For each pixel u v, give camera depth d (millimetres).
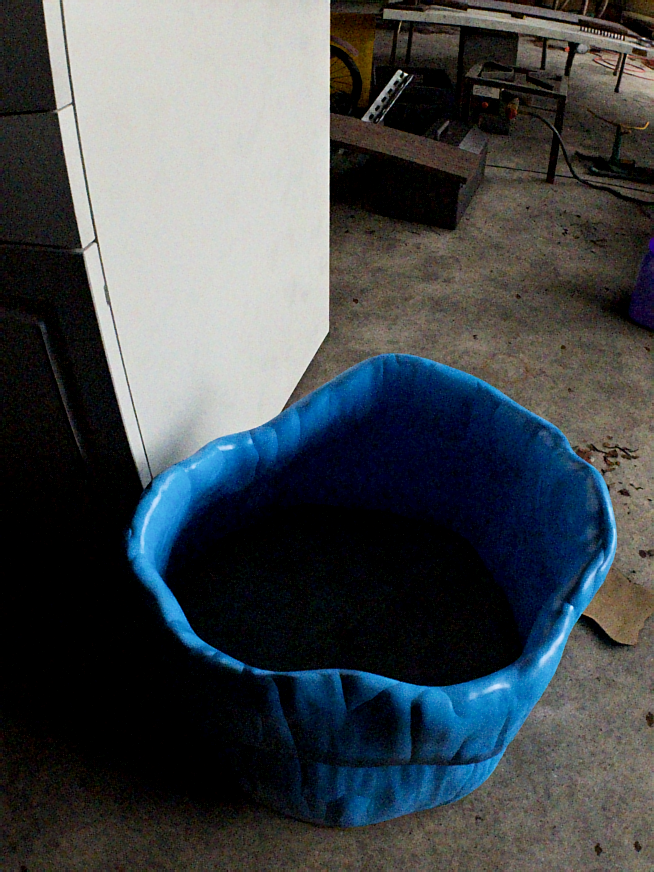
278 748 461
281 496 863
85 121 461
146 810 663
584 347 1275
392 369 697
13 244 538
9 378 673
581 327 1325
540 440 617
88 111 460
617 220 1723
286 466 776
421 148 1518
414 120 1876
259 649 731
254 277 880
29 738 715
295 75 817
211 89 628
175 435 770
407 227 1621
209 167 678
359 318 1330
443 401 689
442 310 1354
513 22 1874
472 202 1746
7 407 713
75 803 661
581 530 489
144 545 565
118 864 612
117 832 640
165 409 731
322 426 736
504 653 725
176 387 744
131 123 520
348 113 1867
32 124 442
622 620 833
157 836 641
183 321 721
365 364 701
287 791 518
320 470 842
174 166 610
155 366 686
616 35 1972
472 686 405
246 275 853
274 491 837
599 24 1868
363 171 1890
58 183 475
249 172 775
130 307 610
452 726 402
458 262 1499
